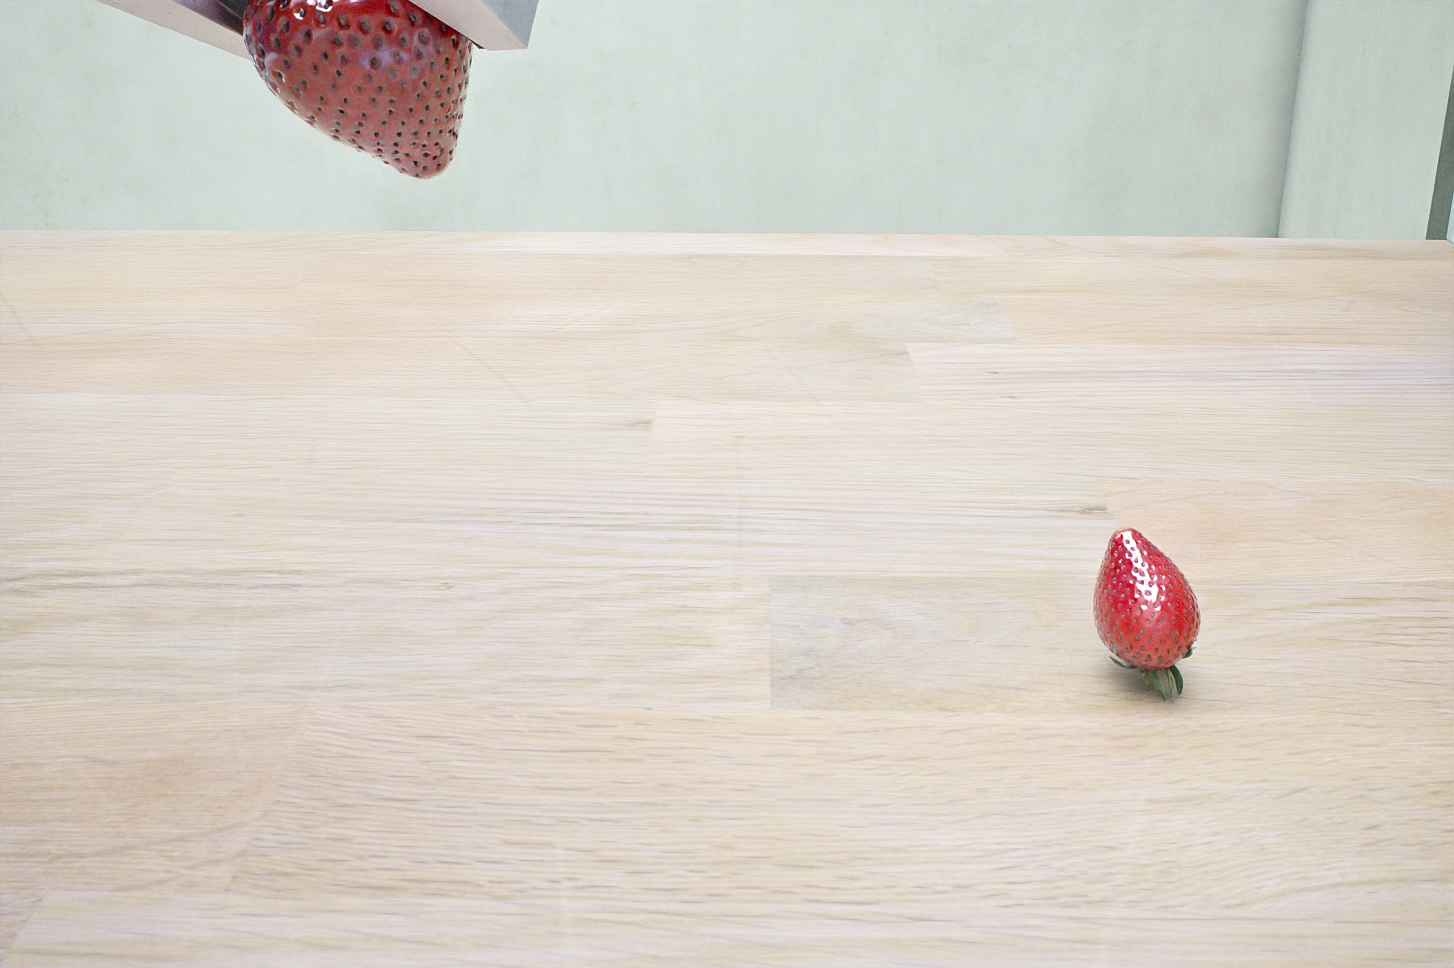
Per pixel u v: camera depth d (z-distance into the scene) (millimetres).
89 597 525
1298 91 1837
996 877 384
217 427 679
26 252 970
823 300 868
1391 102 1558
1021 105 1863
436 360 767
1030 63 1844
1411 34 1509
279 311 847
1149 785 422
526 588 533
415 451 652
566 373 748
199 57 1870
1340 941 361
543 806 412
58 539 569
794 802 414
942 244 990
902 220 1919
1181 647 453
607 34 1847
